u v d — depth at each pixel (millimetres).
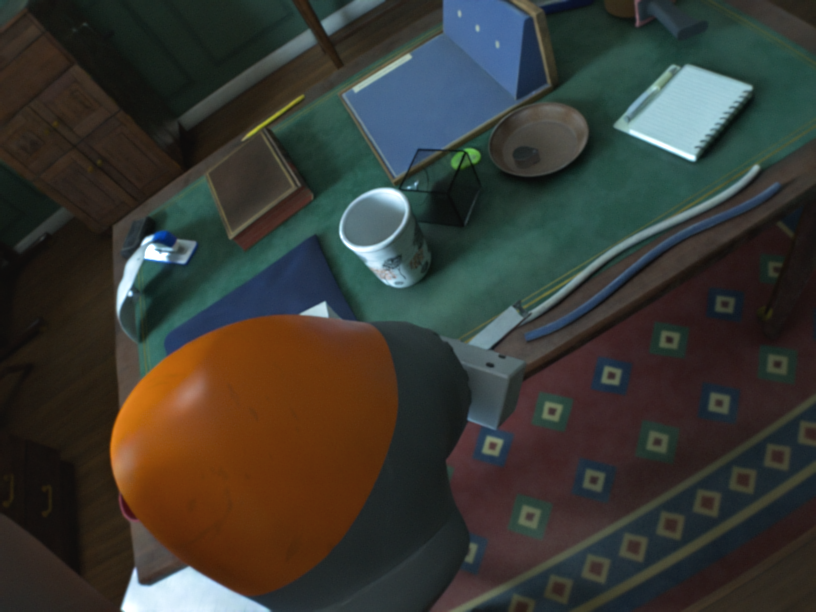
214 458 180
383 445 209
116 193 2200
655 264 617
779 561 990
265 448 184
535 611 1130
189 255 953
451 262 731
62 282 2562
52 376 2223
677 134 675
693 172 654
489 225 736
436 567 215
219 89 2693
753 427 1134
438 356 306
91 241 2631
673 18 737
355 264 795
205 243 962
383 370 237
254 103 2634
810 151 603
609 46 820
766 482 1070
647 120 706
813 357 1146
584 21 872
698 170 653
